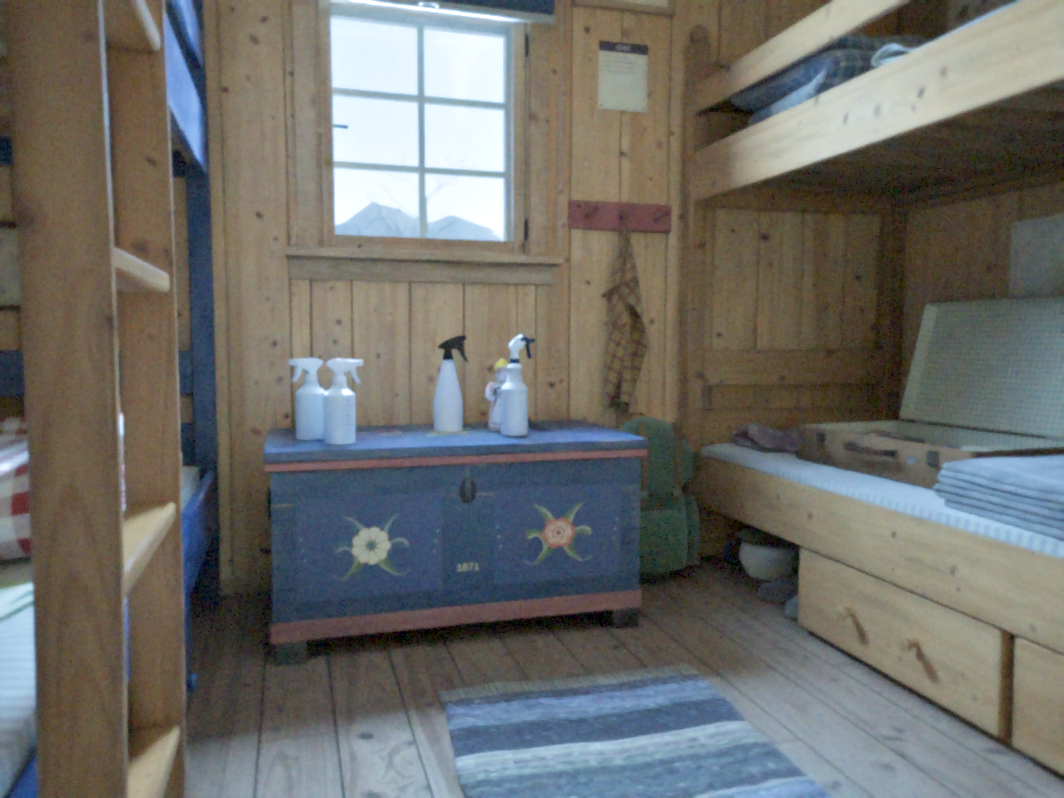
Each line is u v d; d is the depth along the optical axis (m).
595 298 2.684
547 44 2.563
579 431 2.273
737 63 2.375
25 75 0.599
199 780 1.423
